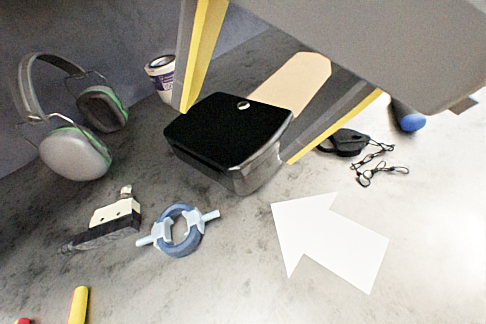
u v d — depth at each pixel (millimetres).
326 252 236
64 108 508
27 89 307
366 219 253
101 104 477
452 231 226
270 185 316
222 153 285
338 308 201
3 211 402
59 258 303
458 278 198
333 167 316
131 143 474
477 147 289
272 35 789
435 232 229
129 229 294
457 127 320
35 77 450
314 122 90
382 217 251
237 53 733
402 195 264
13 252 328
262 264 242
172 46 621
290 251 244
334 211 268
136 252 285
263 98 479
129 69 569
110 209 316
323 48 55
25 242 337
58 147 336
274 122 308
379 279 210
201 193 333
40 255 314
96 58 509
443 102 57
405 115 325
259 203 299
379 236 236
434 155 295
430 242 223
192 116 368
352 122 375
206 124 341
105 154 385
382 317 190
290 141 107
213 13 74
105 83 544
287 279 226
